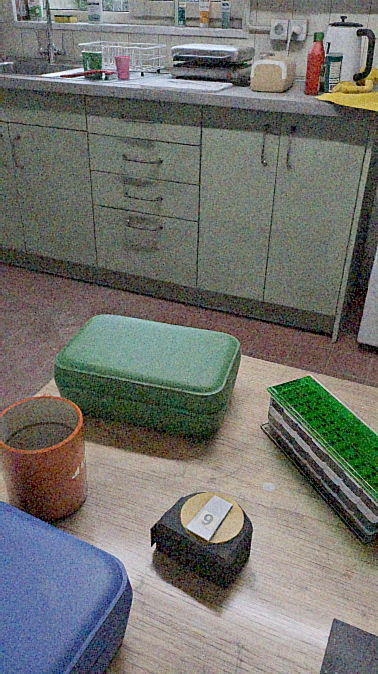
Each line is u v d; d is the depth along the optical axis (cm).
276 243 214.3
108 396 63.0
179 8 243.7
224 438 63.6
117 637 40.8
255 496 56.3
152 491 56.6
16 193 253.3
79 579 39.7
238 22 246.7
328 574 48.8
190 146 209.3
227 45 229.7
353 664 41.9
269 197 206.6
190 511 49.6
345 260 208.3
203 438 63.6
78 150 229.5
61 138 229.9
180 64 223.4
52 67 262.9
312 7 221.2
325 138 188.7
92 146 226.0
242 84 209.7
